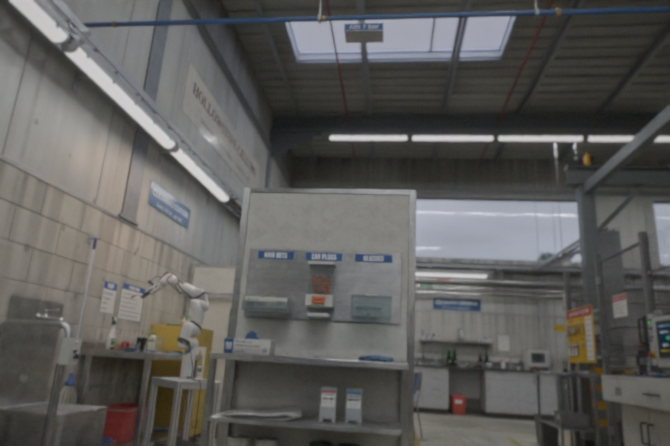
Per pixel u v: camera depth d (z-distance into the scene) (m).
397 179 11.372
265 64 8.120
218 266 5.844
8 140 3.087
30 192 3.284
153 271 4.996
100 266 4.090
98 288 4.070
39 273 3.387
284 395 2.694
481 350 10.169
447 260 10.744
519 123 9.069
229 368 2.727
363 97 9.032
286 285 2.846
